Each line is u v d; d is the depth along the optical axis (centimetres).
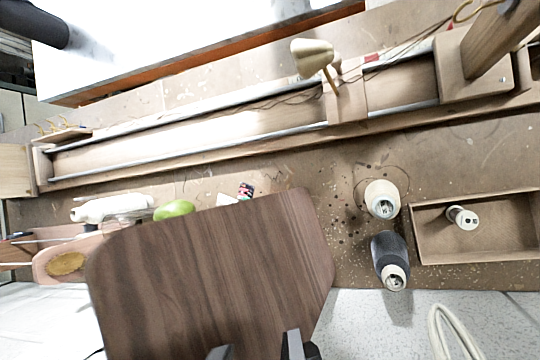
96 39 48.1
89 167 47.6
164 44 42.6
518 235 27.7
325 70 21.7
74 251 36.7
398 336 23.8
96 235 40.3
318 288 26.1
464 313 25.9
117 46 46.3
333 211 34.7
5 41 93.9
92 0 48.0
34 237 54.4
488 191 28.4
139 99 45.8
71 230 50.7
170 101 43.4
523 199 27.4
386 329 25.0
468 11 28.6
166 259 11.1
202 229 13.8
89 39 48.7
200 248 13.2
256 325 15.1
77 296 46.2
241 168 39.2
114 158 45.3
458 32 24.5
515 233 27.7
